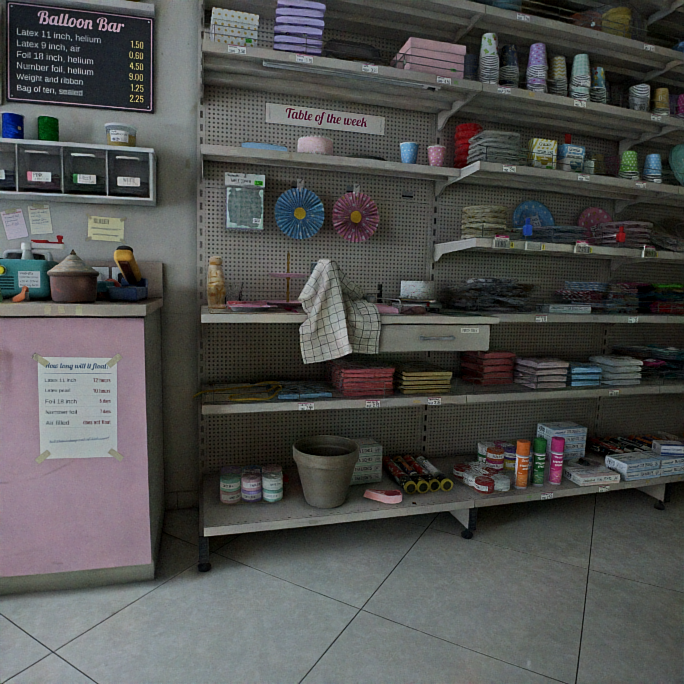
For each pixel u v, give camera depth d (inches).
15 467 53.75
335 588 61.49
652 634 53.29
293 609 57.17
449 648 51.28
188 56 74.01
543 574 65.26
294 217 76.41
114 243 74.58
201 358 79.84
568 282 90.82
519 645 51.78
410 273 85.21
